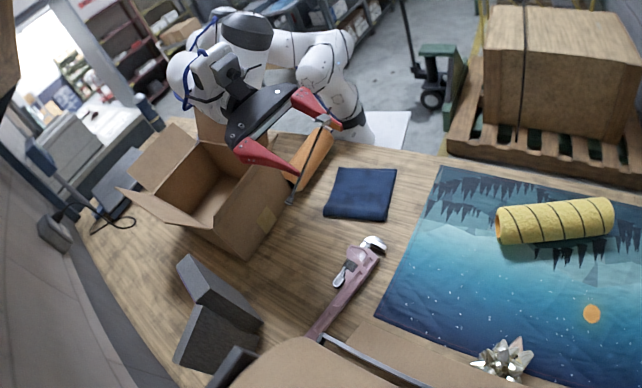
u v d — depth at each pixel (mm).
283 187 747
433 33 2831
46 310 384
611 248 356
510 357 318
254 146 370
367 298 519
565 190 475
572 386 261
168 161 819
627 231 354
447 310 442
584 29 1070
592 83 1008
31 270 457
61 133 1253
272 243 697
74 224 1176
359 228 635
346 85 835
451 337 407
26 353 248
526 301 387
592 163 1111
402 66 2593
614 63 870
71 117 1278
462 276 471
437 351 402
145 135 1589
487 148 1495
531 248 441
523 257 438
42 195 1041
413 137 1934
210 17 807
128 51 4318
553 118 1278
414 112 2101
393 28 3243
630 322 264
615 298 303
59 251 705
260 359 250
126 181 1112
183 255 778
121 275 814
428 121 1981
